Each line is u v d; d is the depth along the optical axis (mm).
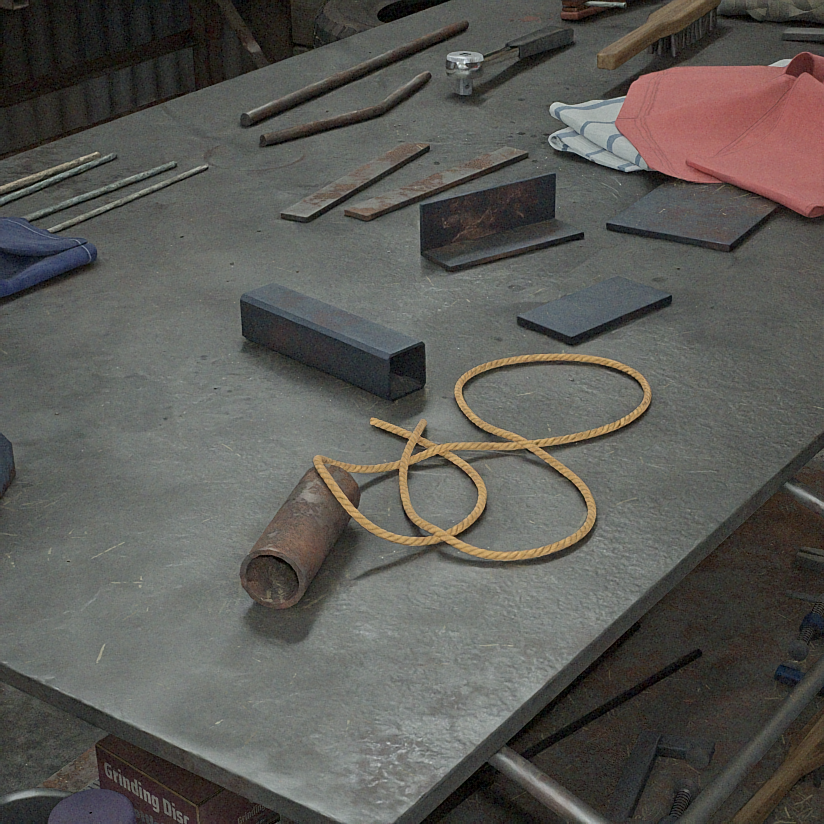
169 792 1367
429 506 944
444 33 1829
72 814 1266
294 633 836
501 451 999
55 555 907
